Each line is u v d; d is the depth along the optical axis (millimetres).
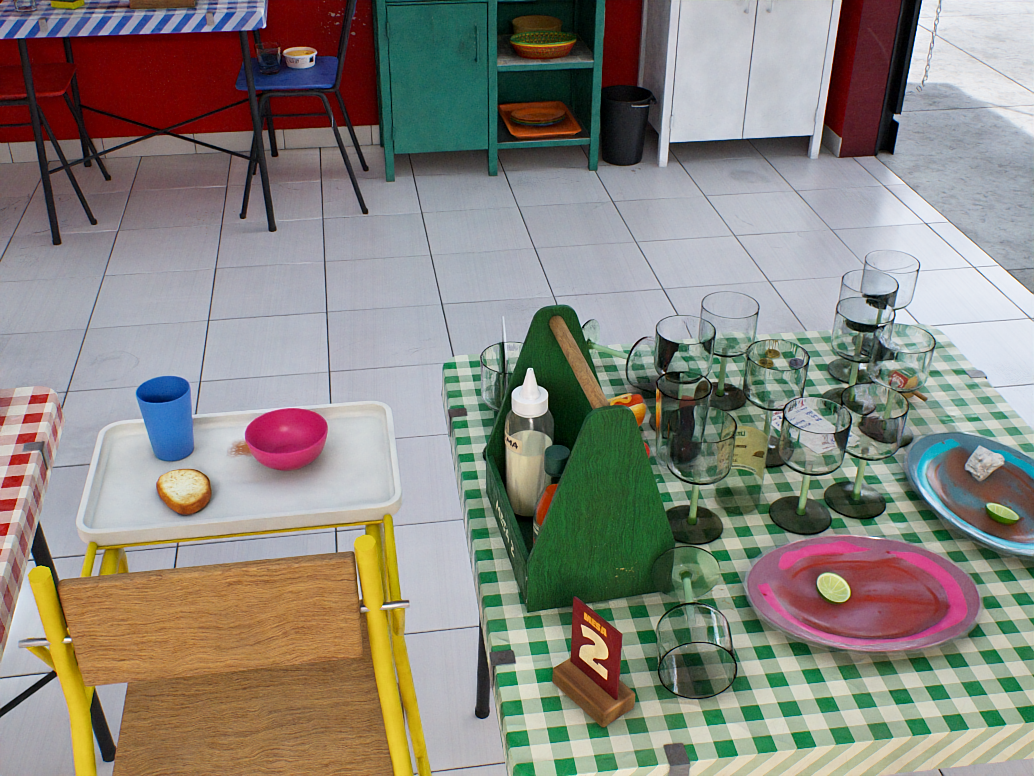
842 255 3784
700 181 4313
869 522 1439
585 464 1205
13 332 3321
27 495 1478
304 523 1396
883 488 1498
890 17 4256
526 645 1256
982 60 5644
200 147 4509
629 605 1310
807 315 3435
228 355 3219
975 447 1550
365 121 4561
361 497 1442
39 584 1030
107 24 3440
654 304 3489
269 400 3025
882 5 4227
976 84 5323
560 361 1400
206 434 1557
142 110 4402
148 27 3463
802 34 4238
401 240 3861
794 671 1226
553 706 1183
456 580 2439
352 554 1093
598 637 1145
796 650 1252
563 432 1457
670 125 4339
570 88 4614
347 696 1403
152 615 1085
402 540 2548
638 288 3576
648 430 1607
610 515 1250
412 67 4077
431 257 3758
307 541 2543
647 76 4545
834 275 3660
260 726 1362
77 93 4242
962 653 1249
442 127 4210
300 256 3753
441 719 2119
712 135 4395
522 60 4170
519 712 1176
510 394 1408
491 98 4183
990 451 1500
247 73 3641
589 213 4058
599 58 4168
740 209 4095
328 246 3819
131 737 1348
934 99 5137
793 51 4266
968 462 1504
